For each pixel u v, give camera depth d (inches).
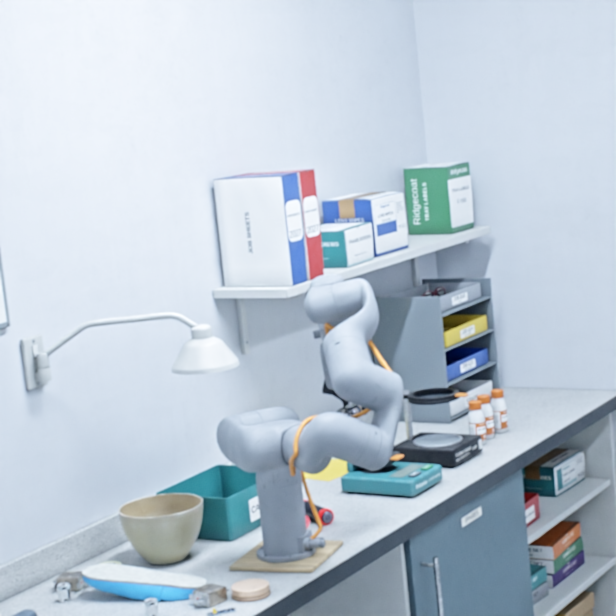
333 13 167.85
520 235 180.57
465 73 180.62
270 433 120.39
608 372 177.71
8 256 126.07
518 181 179.47
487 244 183.08
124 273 138.31
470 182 178.21
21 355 127.29
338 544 129.11
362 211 160.88
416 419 171.31
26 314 127.80
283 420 122.11
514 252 181.37
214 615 115.82
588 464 179.46
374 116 175.06
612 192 173.53
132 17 139.38
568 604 174.69
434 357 168.65
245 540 134.06
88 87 134.35
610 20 170.06
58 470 130.97
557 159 176.37
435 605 140.52
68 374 132.06
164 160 143.16
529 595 157.24
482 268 184.01
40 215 129.25
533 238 179.74
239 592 118.36
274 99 158.29
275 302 158.31
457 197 175.84
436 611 140.68
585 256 176.66
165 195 143.27
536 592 167.18
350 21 170.79
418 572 137.90
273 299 158.00
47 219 129.96
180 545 128.54
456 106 182.01
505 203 180.86
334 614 141.92
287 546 126.08
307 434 114.62
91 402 134.52
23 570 126.26
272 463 120.43
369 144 174.11
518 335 183.04
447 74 181.89
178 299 144.84
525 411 171.39
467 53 180.02
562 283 178.80
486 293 177.84
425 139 185.00
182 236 145.39
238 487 144.83
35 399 128.66
